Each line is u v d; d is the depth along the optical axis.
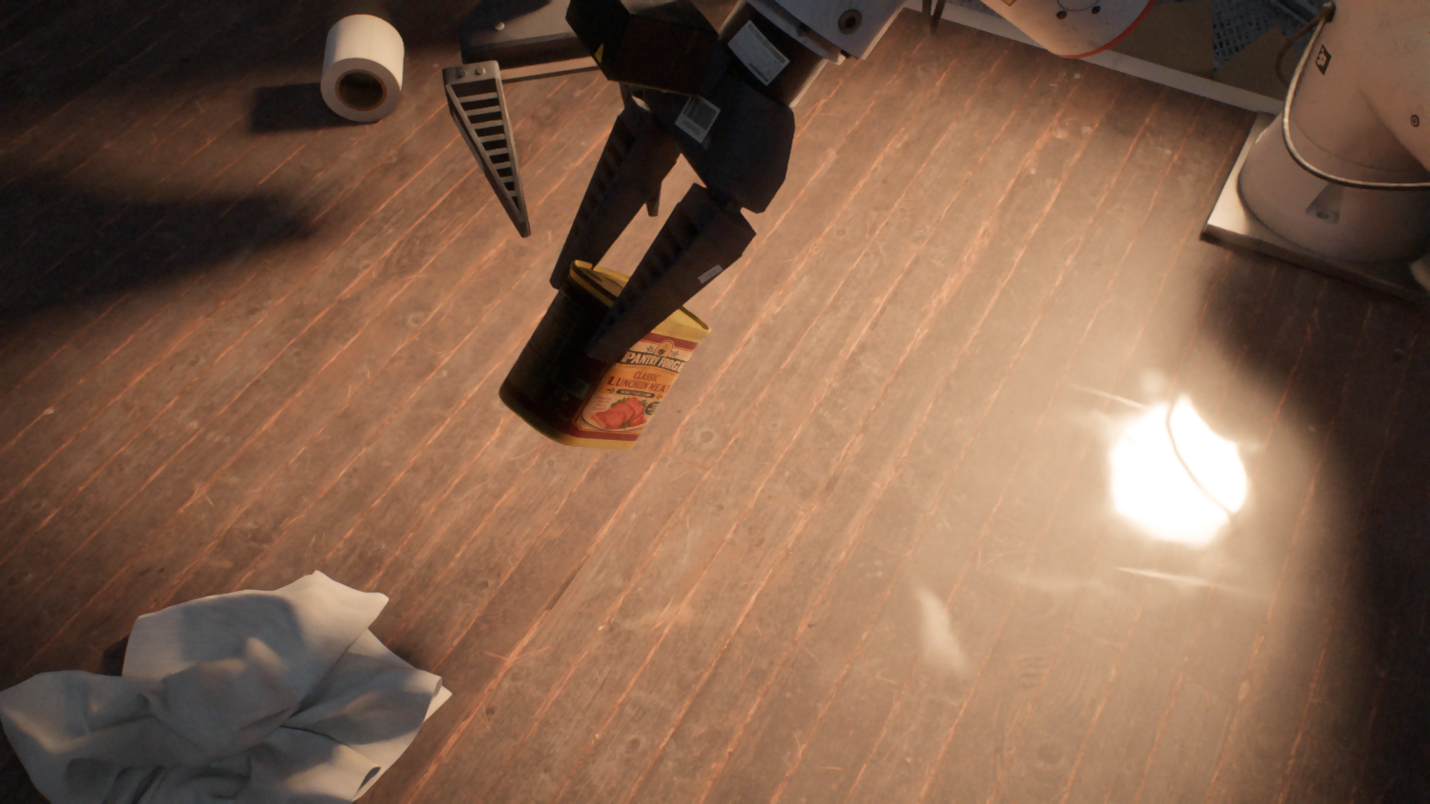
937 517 0.880
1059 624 0.828
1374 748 0.775
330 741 0.763
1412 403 0.947
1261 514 0.883
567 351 0.711
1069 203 1.082
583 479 0.898
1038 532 0.872
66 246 1.042
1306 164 0.878
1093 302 1.010
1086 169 1.110
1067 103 1.168
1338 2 0.948
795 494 0.891
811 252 1.043
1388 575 0.853
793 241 1.051
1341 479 0.902
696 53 0.616
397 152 1.118
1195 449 0.918
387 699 0.771
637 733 0.778
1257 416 0.938
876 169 1.108
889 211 1.075
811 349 0.976
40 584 0.841
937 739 0.777
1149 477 0.902
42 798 0.750
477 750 0.771
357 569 0.850
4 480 0.894
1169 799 0.754
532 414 0.718
